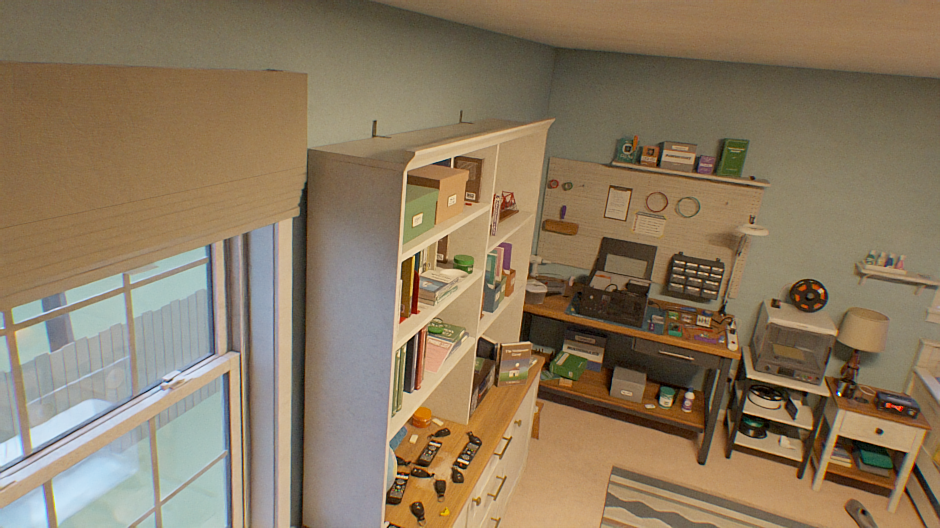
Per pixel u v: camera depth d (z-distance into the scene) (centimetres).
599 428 417.4
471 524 244.5
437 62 234.9
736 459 398.5
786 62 318.8
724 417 436.0
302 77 148.8
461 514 224.7
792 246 396.5
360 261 165.9
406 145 185.0
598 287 414.2
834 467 371.8
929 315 378.9
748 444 391.3
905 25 119.6
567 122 425.7
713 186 403.5
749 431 400.3
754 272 408.8
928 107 352.6
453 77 253.0
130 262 114.1
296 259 170.9
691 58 382.3
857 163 371.8
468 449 245.3
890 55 203.1
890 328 389.5
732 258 409.0
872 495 377.0
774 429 411.6
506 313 332.0
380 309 167.8
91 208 102.2
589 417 429.4
